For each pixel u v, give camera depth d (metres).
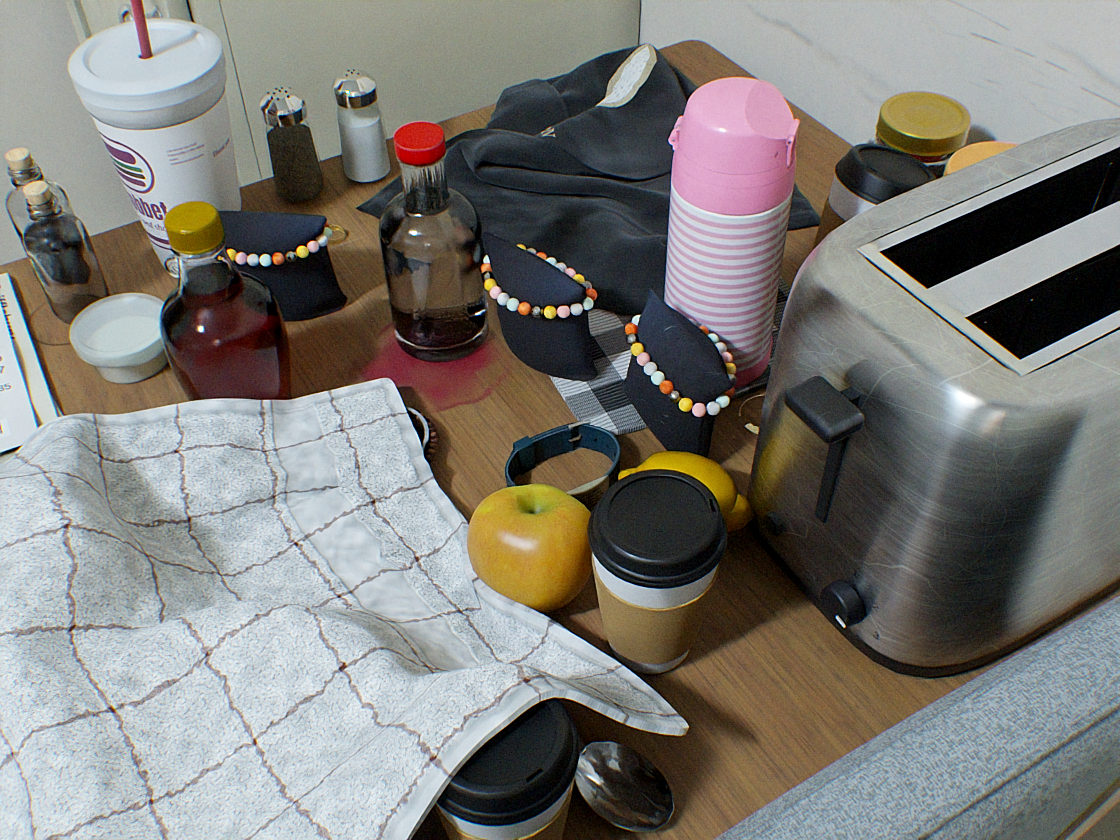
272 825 0.492
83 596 0.562
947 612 0.574
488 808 0.468
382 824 0.470
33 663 0.530
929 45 0.885
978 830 0.413
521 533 0.608
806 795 0.412
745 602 0.657
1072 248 0.562
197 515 0.672
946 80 0.883
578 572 0.617
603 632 0.645
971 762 0.410
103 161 1.688
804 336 0.566
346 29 1.043
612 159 0.942
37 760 0.510
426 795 0.468
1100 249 0.561
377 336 0.815
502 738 0.485
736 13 1.069
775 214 0.675
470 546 0.629
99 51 0.777
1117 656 0.437
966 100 0.874
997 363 0.510
